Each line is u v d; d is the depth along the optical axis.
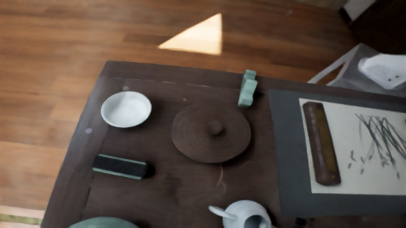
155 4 1.723
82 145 0.306
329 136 0.331
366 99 0.429
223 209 0.269
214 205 0.284
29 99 1.110
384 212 0.298
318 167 0.309
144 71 0.394
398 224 0.292
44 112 1.081
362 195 0.310
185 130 0.309
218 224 0.270
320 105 0.363
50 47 1.333
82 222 0.220
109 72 0.384
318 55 1.615
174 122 0.316
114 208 0.266
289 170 0.320
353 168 0.333
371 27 1.656
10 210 0.815
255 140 0.345
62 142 1.009
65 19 1.503
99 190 0.276
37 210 0.832
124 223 0.226
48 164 0.943
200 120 0.318
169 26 1.573
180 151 0.321
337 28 1.898
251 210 0.235
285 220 0.281
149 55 1.383
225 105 0.341
